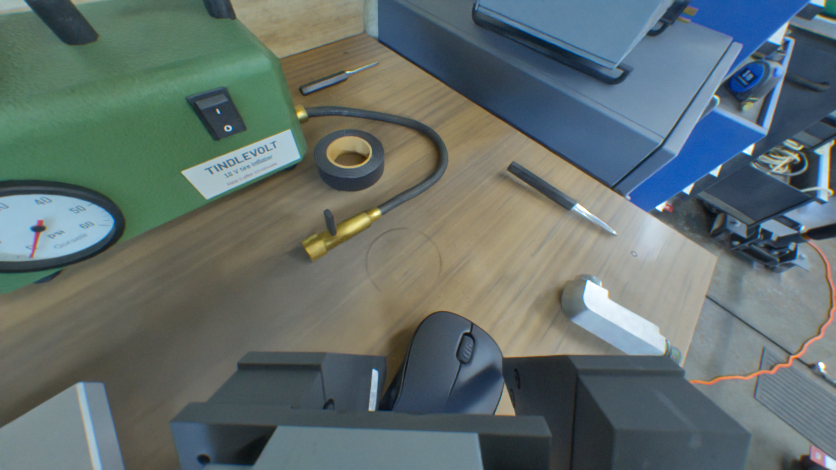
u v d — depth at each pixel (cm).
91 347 15.8
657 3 23.2
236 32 16.6
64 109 12.5
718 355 109.0
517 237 22.9
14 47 13.6
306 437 5.1
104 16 16.0
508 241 22.6
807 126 94.1
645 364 6.6
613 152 28.9
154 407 14.6
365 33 42.8
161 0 17.8
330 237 19.5
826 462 85.0
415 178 25.4
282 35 32.4
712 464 5.3
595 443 6.0
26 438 12.3
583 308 17.6
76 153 13.3
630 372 6.5
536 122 33.1
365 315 18.3
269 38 31.6
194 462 5.8
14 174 12.4
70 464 12.0
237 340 16.7
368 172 22.5
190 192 18.5
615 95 29.6
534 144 29.9
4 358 15.1
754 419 97.7
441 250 21.5
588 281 18.4
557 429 7.9
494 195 25.3
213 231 20.4
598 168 30.9
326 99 30.6
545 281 21.0
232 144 18.2
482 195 25.1
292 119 20.4
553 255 22.3
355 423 5.3
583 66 31.1
